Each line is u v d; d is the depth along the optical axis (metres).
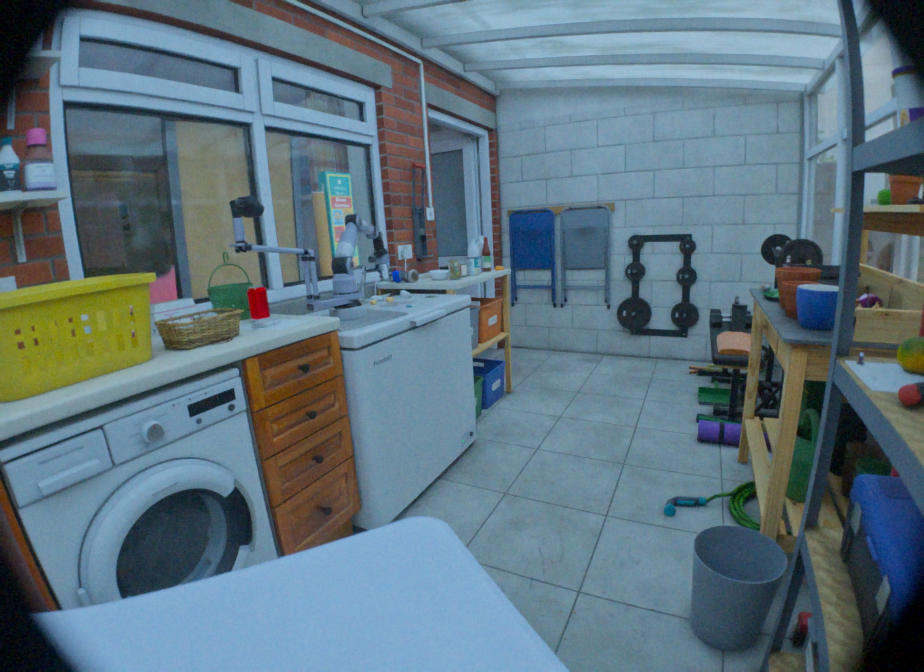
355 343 1.554
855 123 0.743
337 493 1.591
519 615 0.527
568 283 4.059
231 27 1.685
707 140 3.297
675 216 3.534
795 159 3.052
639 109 3.462
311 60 2.085
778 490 1.247
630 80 3.350
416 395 1.914
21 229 1.132
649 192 3.580
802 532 0.921
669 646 1.188
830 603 0.714
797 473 1.402
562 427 2.650
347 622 0.520
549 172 3.907
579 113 3.677
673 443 2.372
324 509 1.517
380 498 1.727
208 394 1.144
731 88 3.073
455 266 2.542
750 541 1.255
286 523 1.382
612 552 1.604
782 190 3.141
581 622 1.309
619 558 1.570
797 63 2.381
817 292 1.180
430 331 1.986
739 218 3.324
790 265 1.824
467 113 3.520
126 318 1.020
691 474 2.067
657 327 3.795
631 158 3.580
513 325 4.405
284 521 1.374
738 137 3.193
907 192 1.132
